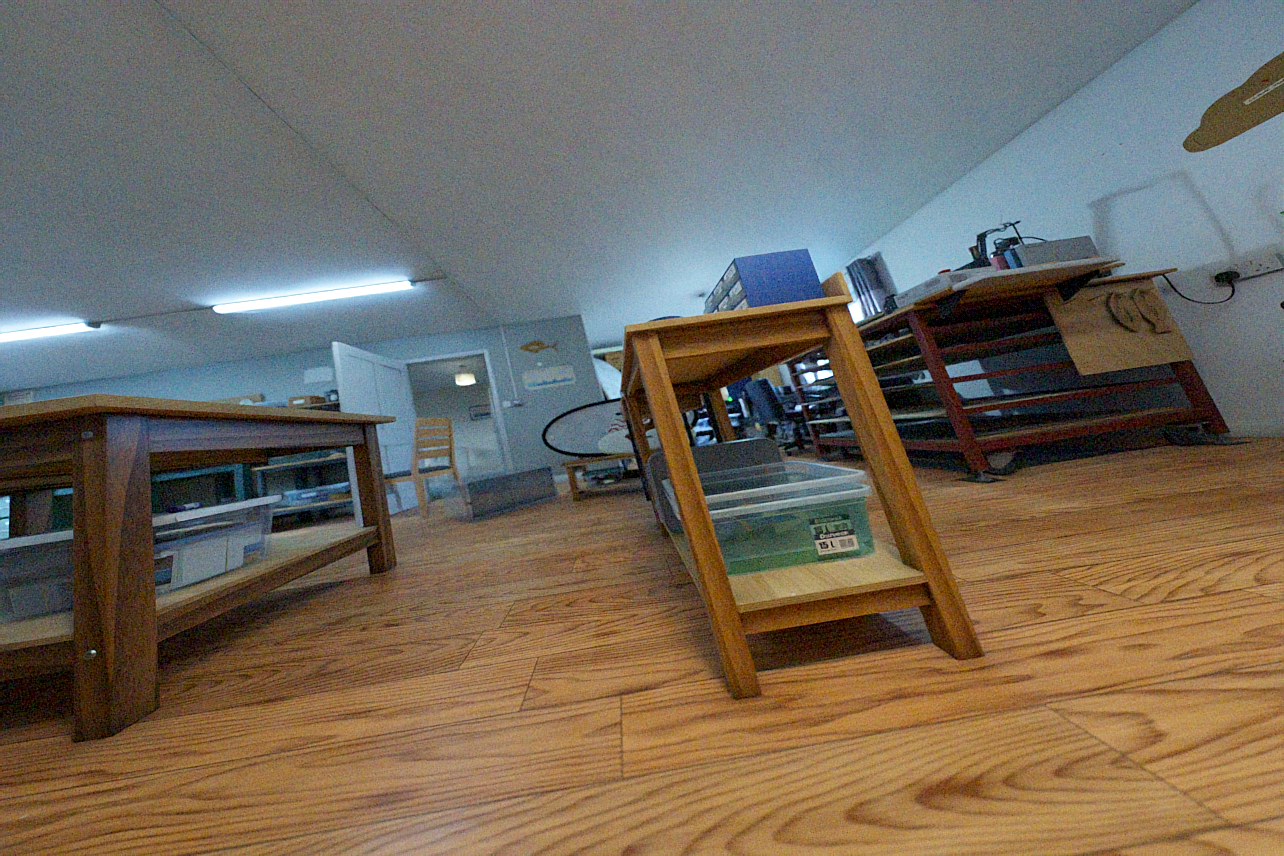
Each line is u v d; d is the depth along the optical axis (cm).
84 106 115.0
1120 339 145.3
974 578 71.1
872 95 154.8
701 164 181.4
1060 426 144.9
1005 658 49.8
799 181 206.6
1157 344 145.1
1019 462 158.5
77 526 66.6
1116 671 45.1
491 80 125.4
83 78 107.6
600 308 365.3
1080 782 33.7
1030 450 179.8
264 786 46.5
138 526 70.9
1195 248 148.6
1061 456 158.3
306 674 71.7
